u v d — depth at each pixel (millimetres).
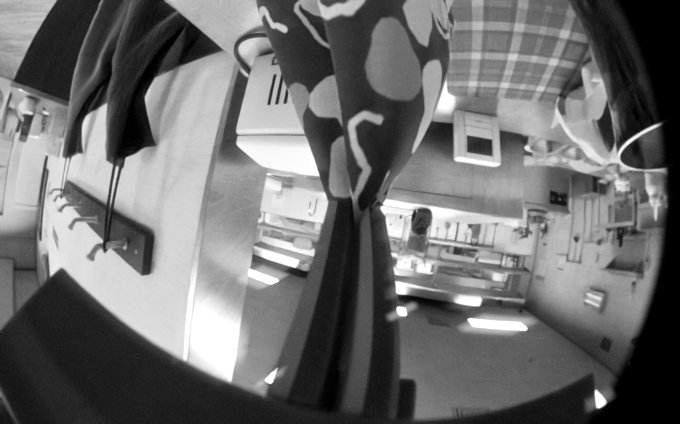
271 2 82
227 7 179
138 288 347
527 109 169
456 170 331
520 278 1376
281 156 248
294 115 214
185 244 294
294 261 4667
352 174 57
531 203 1124
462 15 110
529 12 63
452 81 198
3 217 1536
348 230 58
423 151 368
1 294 991
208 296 294
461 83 194
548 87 112
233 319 352
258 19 194
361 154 55
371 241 53
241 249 352
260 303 2979
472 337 1975
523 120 193
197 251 275
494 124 223
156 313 313
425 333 2300
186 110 342
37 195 1719
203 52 347
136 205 379
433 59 54
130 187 403
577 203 1498
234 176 318
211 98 315
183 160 323
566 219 1781
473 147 237
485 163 234
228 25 207
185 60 373
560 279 1624
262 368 1573
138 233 330
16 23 817
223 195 302
